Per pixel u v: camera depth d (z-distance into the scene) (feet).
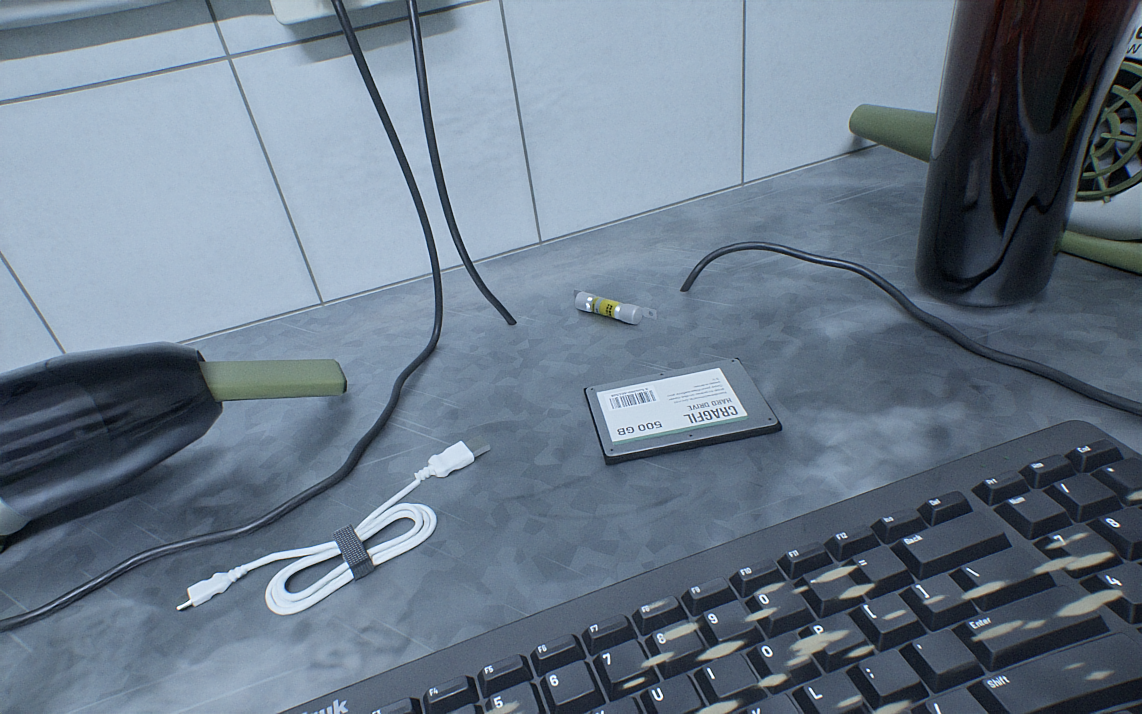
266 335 2.029
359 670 1.124
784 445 1.360
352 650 1.155
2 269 1.860
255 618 1.238
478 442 1.476
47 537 1.495
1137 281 1.589
